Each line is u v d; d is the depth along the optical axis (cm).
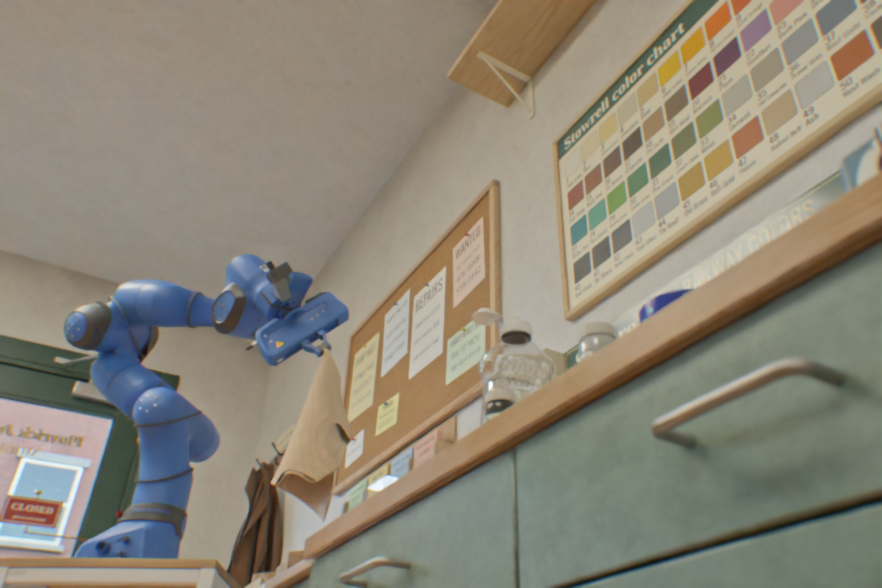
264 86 264.6
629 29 170.8
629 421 54.9
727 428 46.7
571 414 62.7
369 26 242.9
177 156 295.4
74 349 346.9
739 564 43.2
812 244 43.6
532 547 61.0
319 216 325.9
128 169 302.3
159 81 263.7
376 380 246.7
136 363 173.8
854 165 50.9
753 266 47.1
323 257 351.9
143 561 132.3
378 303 264.3
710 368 49.4
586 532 55.6
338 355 295.9
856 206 41.8
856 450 39.0
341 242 341.4
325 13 239.1
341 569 95.4
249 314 158.3
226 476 356.7
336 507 249.0
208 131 283.6
